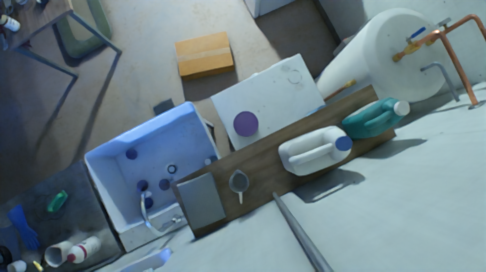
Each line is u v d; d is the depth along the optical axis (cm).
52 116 234.5
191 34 238.4
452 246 28.3
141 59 237.2
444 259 27.1
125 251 151.6
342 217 54.3
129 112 234.8
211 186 97.3
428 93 112.4
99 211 141.5
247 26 238.9
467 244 27.0
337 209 60.0
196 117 175.4
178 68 236.8
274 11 239.7
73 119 234.4
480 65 110.7
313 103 149.7
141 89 235.9
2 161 232.3
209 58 221.3
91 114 234.7
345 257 39.0
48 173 231.9
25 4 156.0
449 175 46.2
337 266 37.8
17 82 236.2
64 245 132.2
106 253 140.4
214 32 238.6
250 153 101.1
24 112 234.7
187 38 238.2
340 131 76.5
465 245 27.1
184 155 174.1
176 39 238.2
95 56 237.4
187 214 96.6
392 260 32.4
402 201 47.0
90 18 233.2
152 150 174.2
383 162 77.5
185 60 221.0
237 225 90.0
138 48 237.8
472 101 80.1
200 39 222.1
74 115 234.6
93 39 228.3
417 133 89.3
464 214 32.7
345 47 148.6
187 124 175.1
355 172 82.6
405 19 112.4
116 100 235.3
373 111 83.0
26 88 235.9
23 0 152.5
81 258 121.6
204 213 96.5
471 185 38.4
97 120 234.4
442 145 63.8
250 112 141.8
